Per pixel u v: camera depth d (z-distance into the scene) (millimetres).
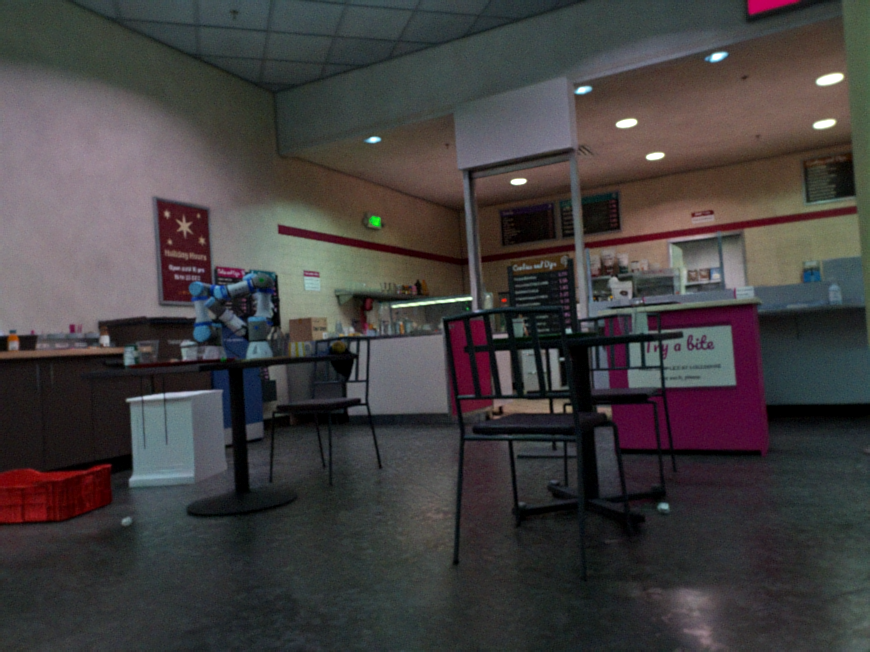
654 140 8468
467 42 6739
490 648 1720
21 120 5249
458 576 2263
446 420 6772
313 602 2123
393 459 4754
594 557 2365
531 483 3644
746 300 3981
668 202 10366
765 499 3009
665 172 10207
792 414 5737
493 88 6616
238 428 3653
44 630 2078
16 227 5147
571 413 2620
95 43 5861
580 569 2161
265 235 7521
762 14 5494
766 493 3115
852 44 2176
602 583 2115
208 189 6839
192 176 6671
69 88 5615
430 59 6924
